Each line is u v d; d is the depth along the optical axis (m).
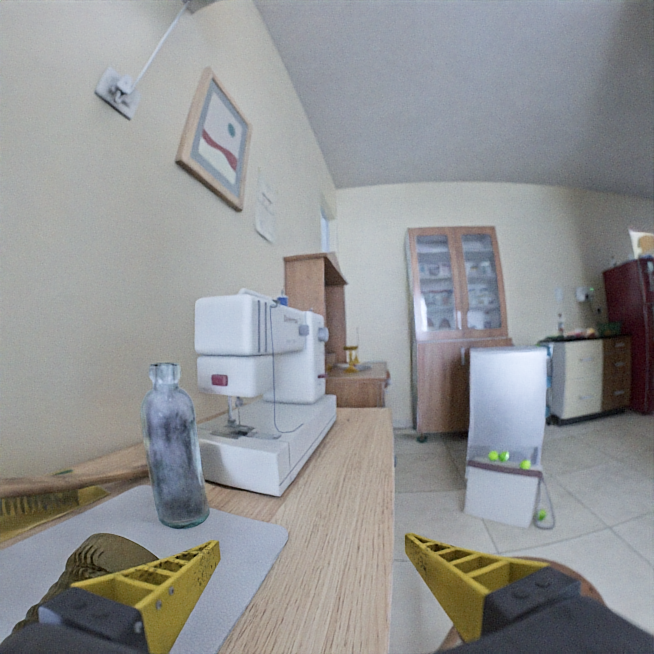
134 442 0.429
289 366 0.581
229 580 0.151
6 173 0.187
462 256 2.267
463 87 1.391
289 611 0.127
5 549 0.089
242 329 0.344
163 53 0.425
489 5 0.721
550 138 1.676
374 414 0.713
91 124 0.310
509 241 2.540
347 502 0.292
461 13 0.819
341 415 0.719
